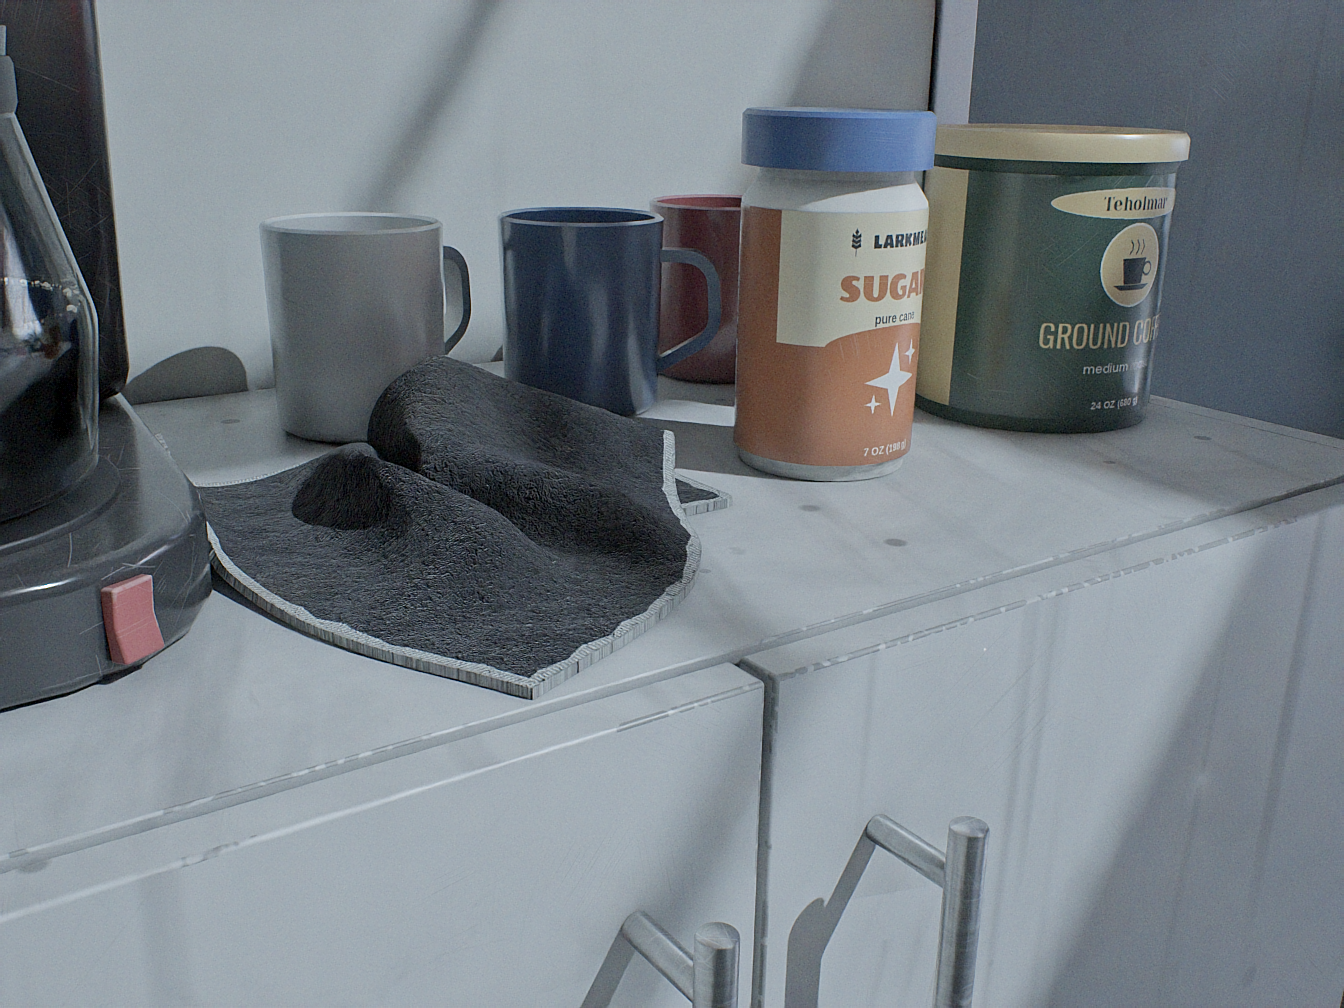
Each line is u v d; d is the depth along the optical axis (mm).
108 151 485
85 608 353
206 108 650
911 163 523
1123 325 629
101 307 493
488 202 750
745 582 447
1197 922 571
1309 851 618
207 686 365
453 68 717
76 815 302
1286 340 1370
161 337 666
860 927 435
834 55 865
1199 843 554
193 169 654
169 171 648
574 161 775
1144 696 498
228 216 670
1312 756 593
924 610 430
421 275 591
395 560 438
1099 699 481
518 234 622
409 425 484
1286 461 601
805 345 539
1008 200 613
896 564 466
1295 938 634
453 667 371
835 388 542
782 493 542
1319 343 1409
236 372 693
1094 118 1108
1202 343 1285
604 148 784
